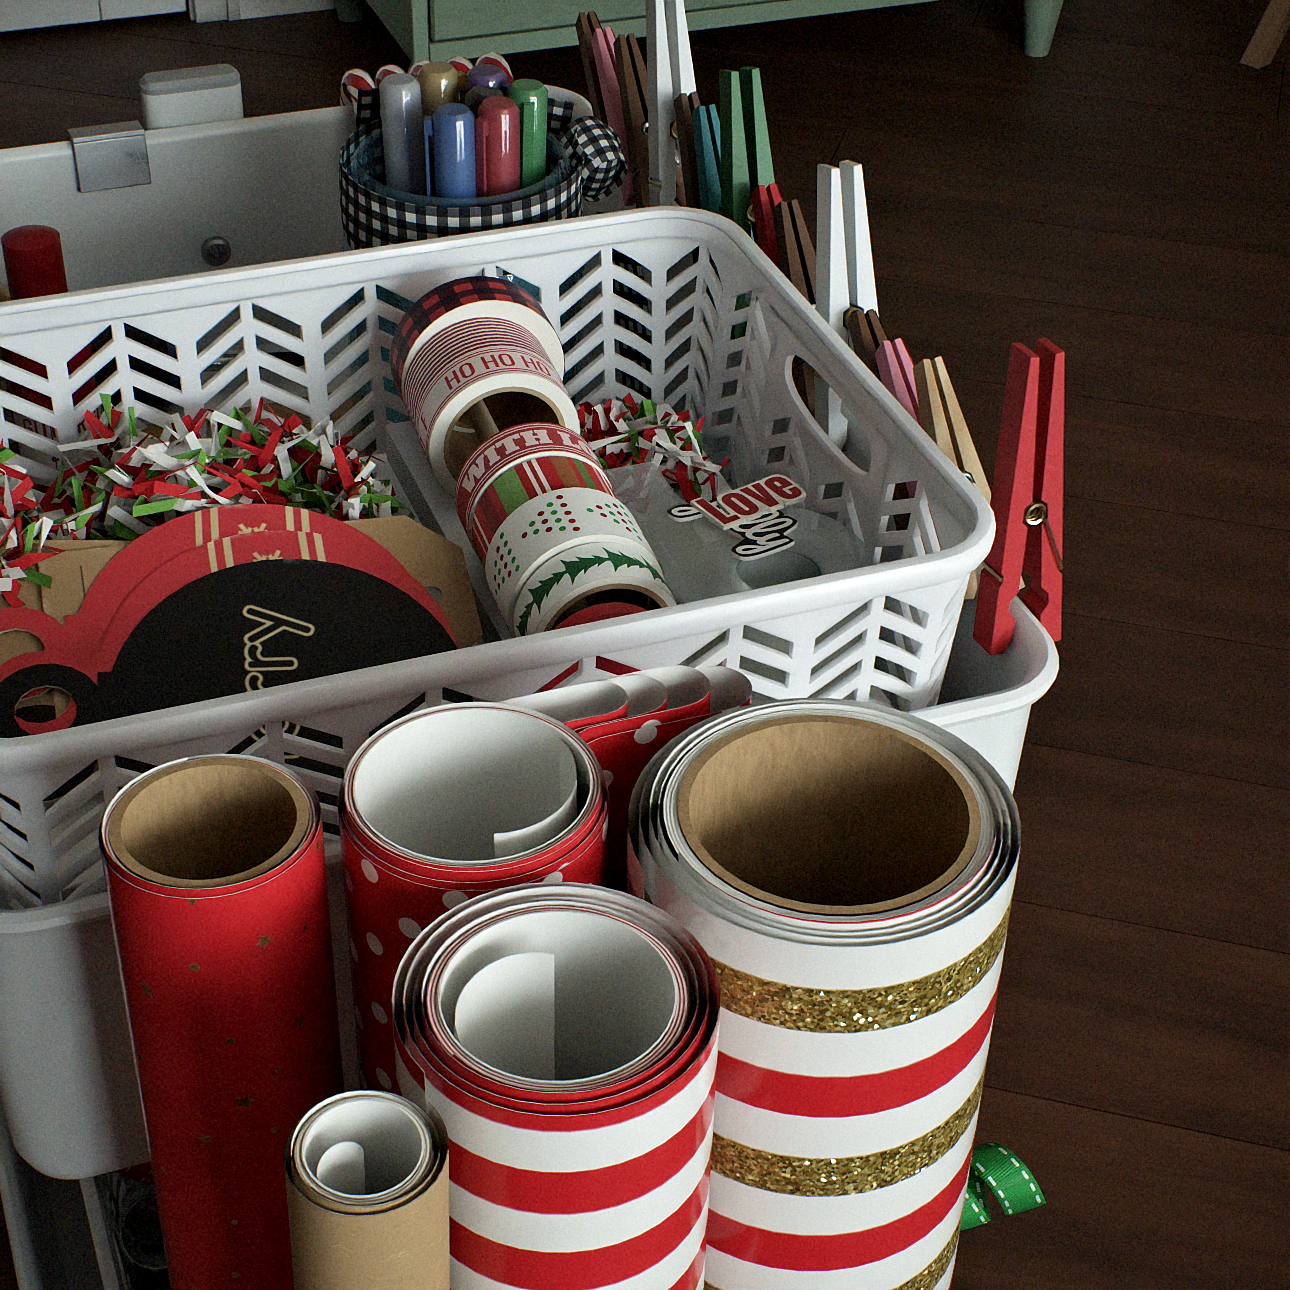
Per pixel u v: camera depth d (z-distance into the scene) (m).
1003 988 1.587
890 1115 0.443
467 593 0.599
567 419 0.637
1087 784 1.766
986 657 0.614
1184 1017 1.568
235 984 0.433
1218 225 2.553
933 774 0.457
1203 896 1.666
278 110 2.750
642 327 0.763
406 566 0.601
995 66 2.906
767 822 0.477
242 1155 0.461
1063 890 1.668
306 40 2.927
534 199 0.702
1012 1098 1.505
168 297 0.653
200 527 0.599
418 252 0.674
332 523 0.605
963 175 2.644
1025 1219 1.425
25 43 2.900
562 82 2.836
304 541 0.599
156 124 0.833
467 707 0.466
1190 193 2.618
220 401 0.860
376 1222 0.365
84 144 0.816
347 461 0.652
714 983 0.409
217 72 0.835
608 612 0.548
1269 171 2.670
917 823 0.468
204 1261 0.483
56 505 0.652
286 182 0.853
